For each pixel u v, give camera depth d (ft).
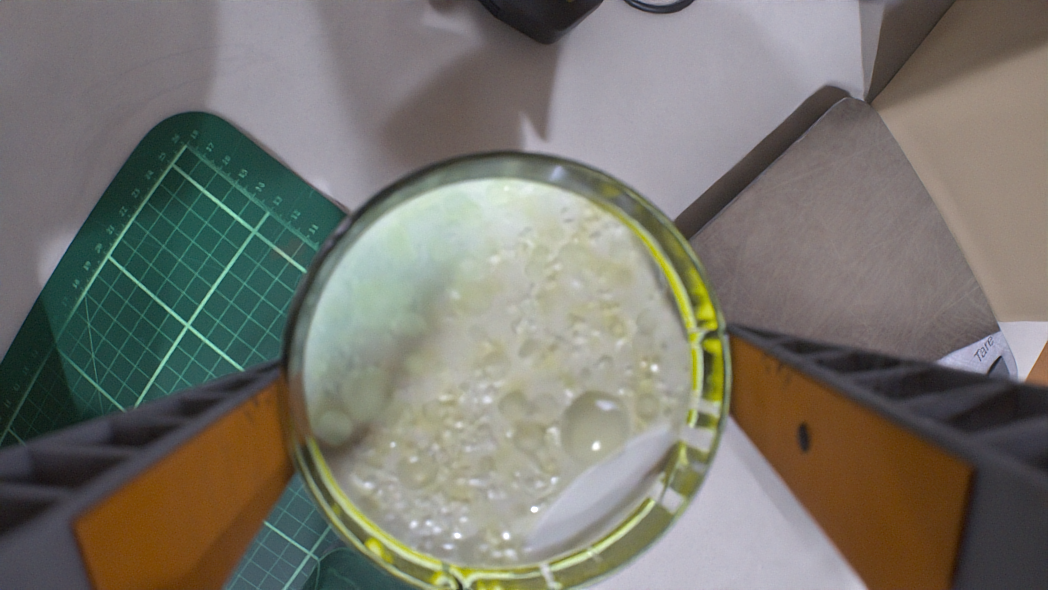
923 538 0.197
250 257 0.883
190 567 0.246
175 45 0.879
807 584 1.029
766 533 1.016
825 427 0.288
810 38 1.076
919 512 0.201
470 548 0.437
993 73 0.775
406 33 0.945
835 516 0.274
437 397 0.438
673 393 0.470
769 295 0.964
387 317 0.437
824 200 0.991
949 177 1.005
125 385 0.839
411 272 0.440
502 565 0.440
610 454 0.463
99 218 0.841
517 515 0.445
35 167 0.829
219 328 0.870
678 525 0.988
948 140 0.950
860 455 0.251
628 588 0.969
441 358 0.440
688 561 0.989
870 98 1.094
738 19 1.049
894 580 0.214
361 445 0.426
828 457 0.284
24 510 0.186
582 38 0.995
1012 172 0.867
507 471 0.445
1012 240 0.959
